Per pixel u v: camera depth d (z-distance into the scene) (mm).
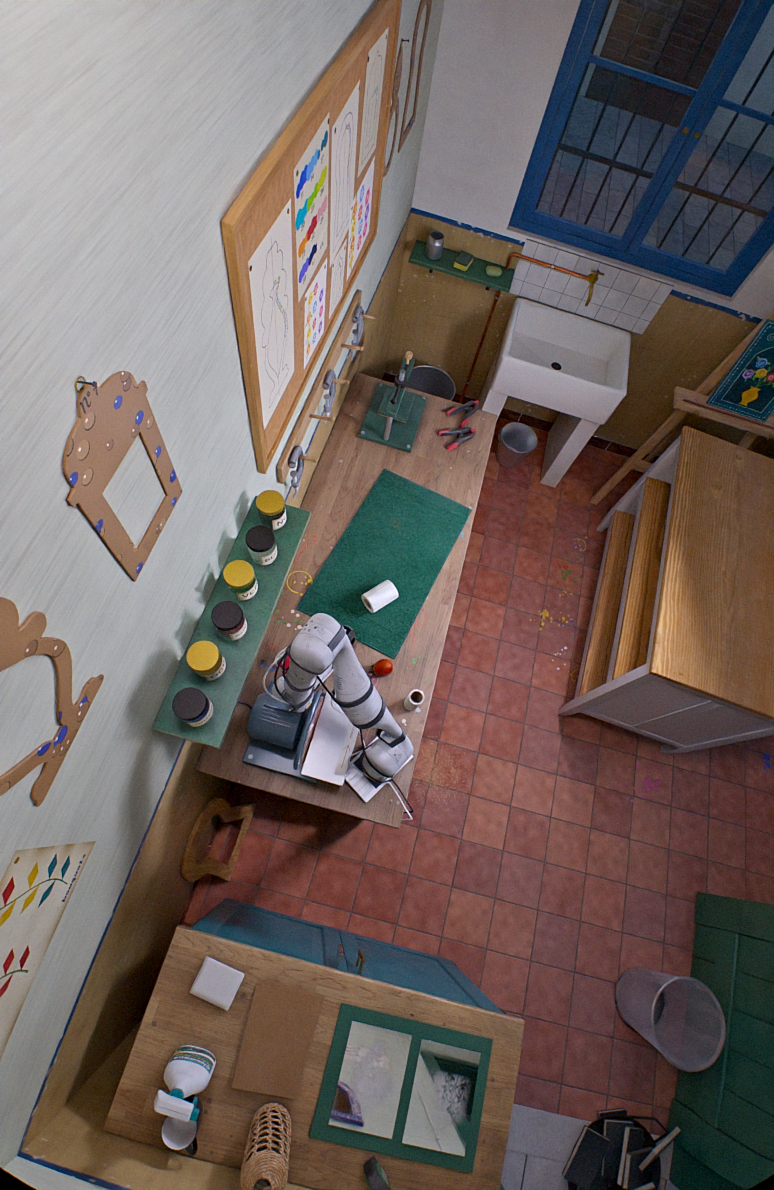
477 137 2175
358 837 2404
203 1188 1149
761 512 2315
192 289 778
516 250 2541
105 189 544
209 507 1115
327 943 1846
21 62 404
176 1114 1083
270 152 876
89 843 994
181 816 1643
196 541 1100
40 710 714
